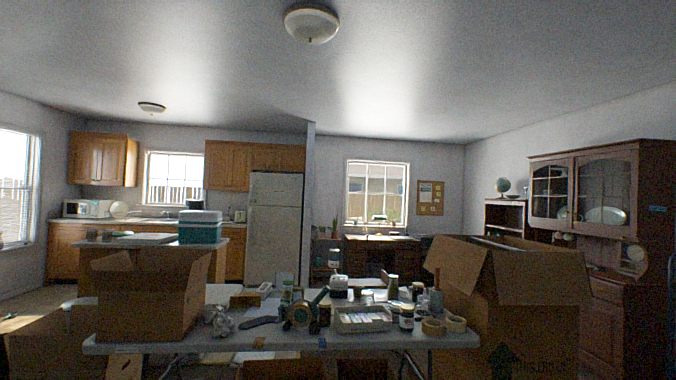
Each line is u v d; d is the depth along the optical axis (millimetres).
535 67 2226
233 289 1909
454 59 2150
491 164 4602
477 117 3619
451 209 5336
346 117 3880
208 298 1734
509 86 2609
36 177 3871
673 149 2315
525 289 1492
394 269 4599
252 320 1522
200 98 3346
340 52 2118
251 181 4186
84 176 4361
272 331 1432
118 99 3537
